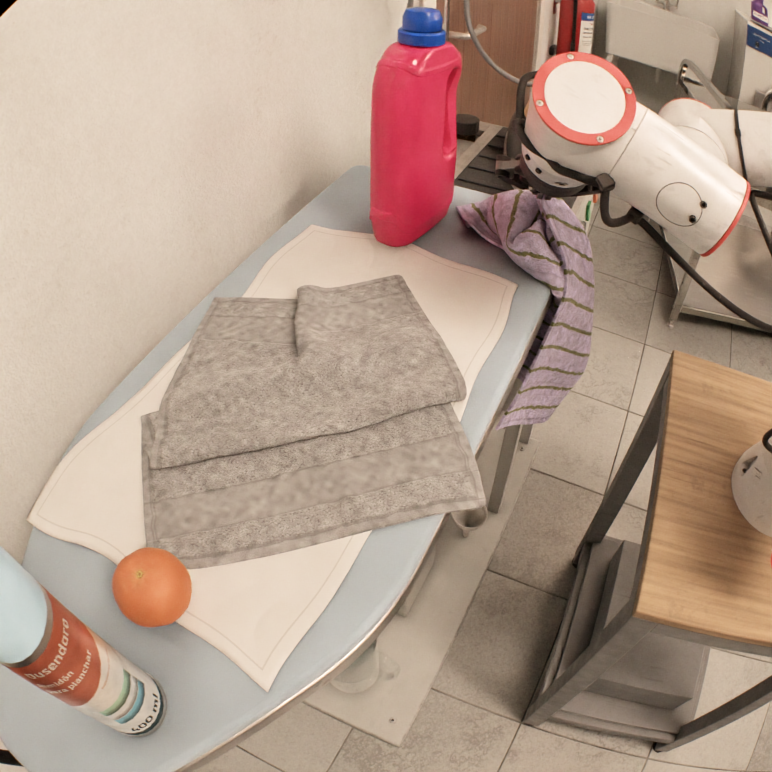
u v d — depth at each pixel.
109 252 0.602
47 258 0.520
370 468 0.523
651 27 2.443
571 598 1.215
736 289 1.997
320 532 0.481
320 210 0.813
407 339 0.613
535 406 0.866
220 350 0.620
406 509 0.496
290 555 0.471
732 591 0.616
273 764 1.085
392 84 0.579
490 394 0.587
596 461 1.622
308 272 0.716
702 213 0.392
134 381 0.598
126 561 0.406
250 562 0.465
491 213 0.740
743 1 2.304
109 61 0.477
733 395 0.826
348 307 0.665
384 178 0.664
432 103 0.621
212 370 0.600
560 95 0.385
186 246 0.724
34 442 0.579
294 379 0.561
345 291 0.684
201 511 0.491
